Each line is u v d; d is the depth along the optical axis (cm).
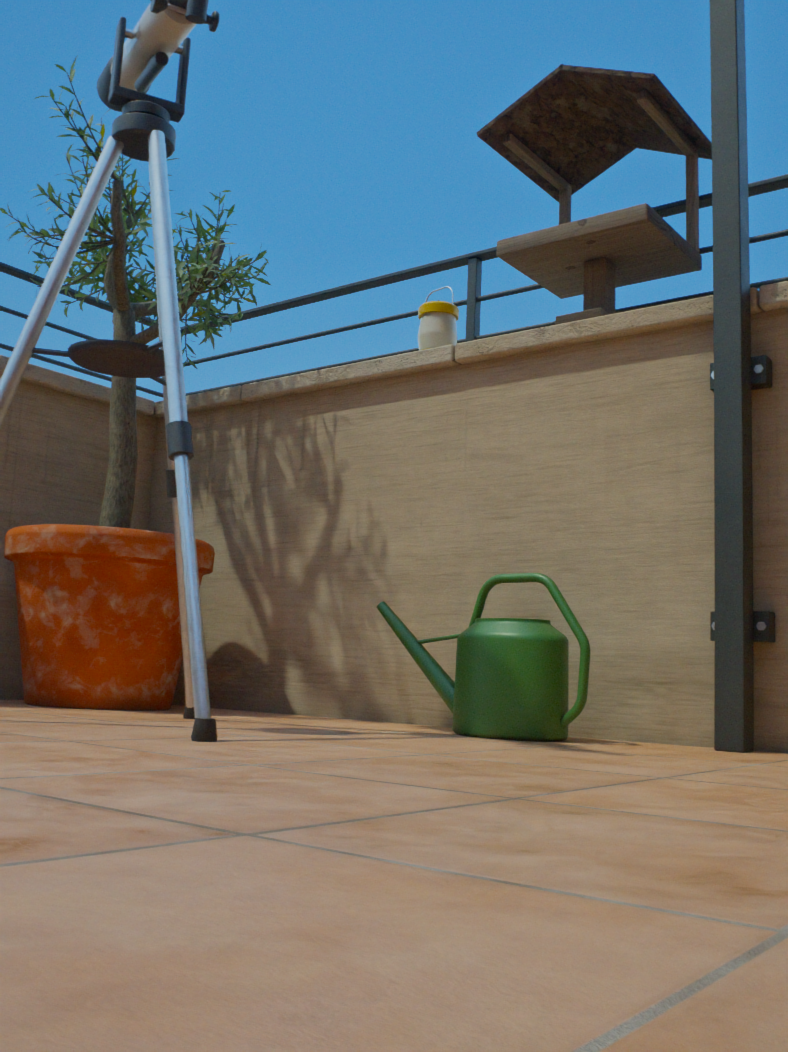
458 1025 29.2
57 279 167.8
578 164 226.9
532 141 215.8
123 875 47.8
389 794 85.4
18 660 239.1
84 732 141.3
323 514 234.4
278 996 31.1
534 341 203.0
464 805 80.3
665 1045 28.2
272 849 56.7
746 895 49.4
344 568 228.2
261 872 50.2
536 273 215.2
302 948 36.7
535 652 170.5
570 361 200.6
